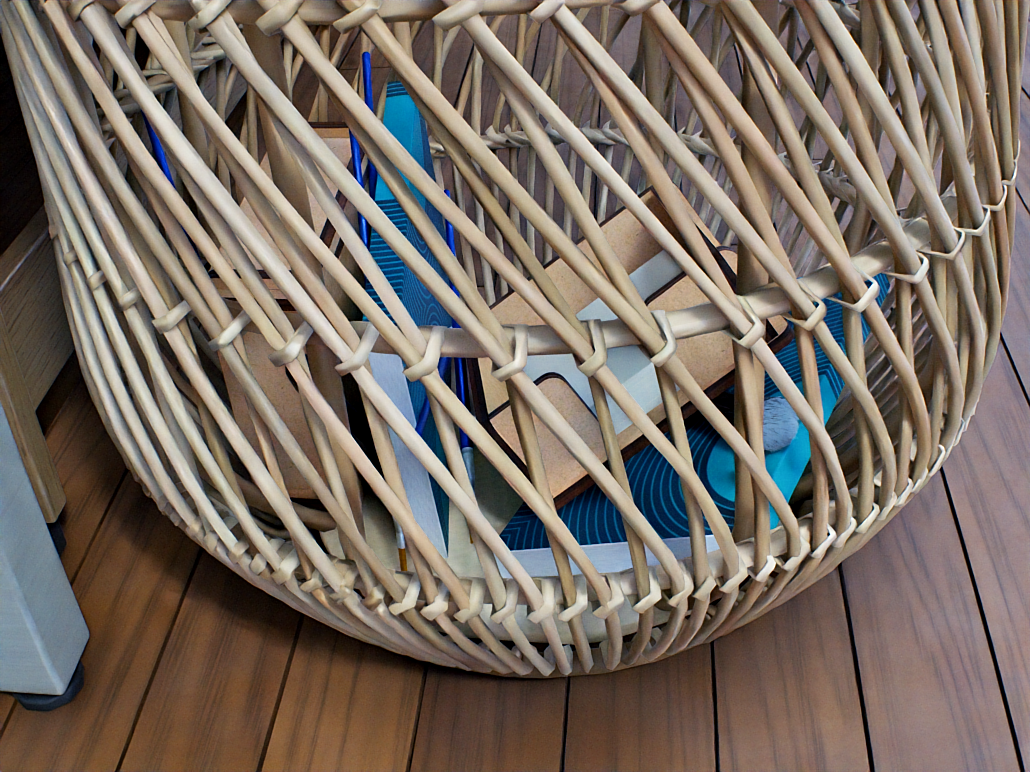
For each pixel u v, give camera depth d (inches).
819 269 14.75
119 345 16.24
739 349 14.21
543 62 43.14
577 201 12.74
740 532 16.64
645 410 21.03
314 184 12.96
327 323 13.91
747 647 20.39
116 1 12.47
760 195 13.83
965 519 22.42
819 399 15.04
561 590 16.10
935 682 19.34
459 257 31.97
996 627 20.15
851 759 18.28
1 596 18.44
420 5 11.69
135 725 20.05
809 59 41.86
